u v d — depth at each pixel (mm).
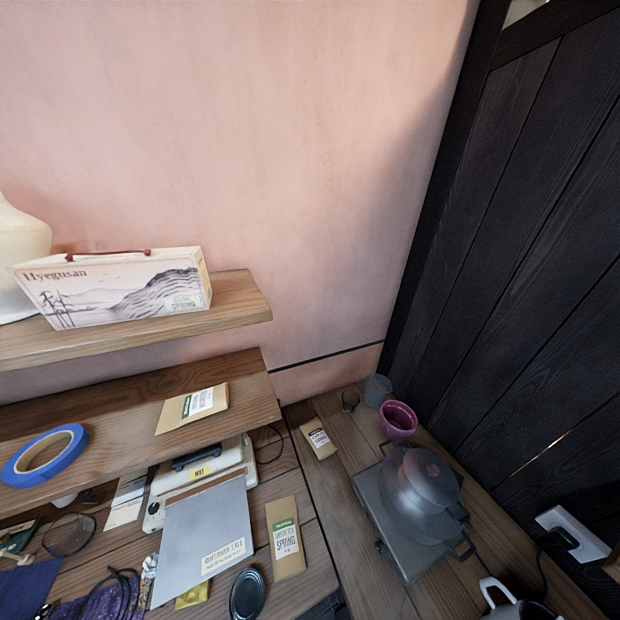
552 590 492
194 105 384
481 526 593
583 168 381
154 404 513
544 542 550
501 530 585
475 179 537
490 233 530
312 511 627
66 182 374
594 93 356
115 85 341
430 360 776
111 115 355
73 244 419
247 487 658
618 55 330
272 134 448
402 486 538
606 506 434
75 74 322
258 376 595
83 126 349
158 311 308
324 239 618
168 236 471
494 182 503
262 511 629
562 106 389
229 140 427
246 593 479
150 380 586
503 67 451
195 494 621
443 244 647
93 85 333
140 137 380
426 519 491
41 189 367
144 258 268
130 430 453
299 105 441
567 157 395
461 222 588
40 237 300
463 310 629
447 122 571
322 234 608
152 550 559
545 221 440
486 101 488
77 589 503
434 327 734
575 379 440
